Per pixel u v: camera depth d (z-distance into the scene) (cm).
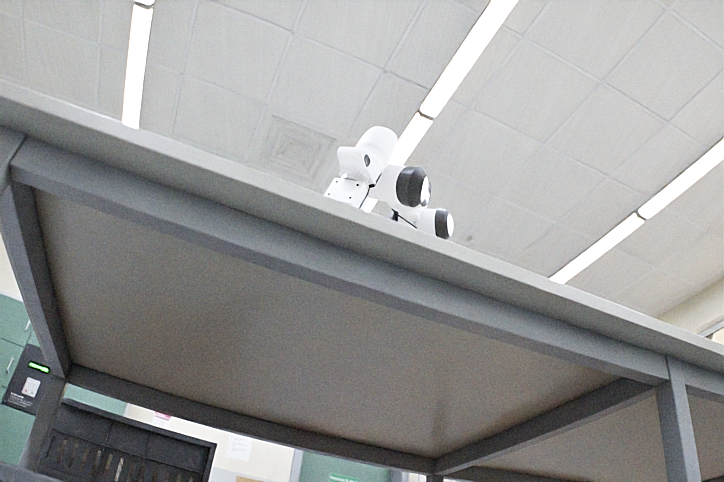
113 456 152.6
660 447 154.2
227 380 136.3
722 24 257.8
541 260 456.0
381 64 315.9
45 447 144.3
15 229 78.4
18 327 358.3
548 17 275.9
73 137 68.3
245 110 356.2
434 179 390.9
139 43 308.9
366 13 288.8
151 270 94.7
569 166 363.9
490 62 305.3
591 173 366.4
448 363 112.0
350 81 328.6
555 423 126.5
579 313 90.6
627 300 493.3
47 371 351.5
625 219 398.1
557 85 311.5
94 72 338.1
